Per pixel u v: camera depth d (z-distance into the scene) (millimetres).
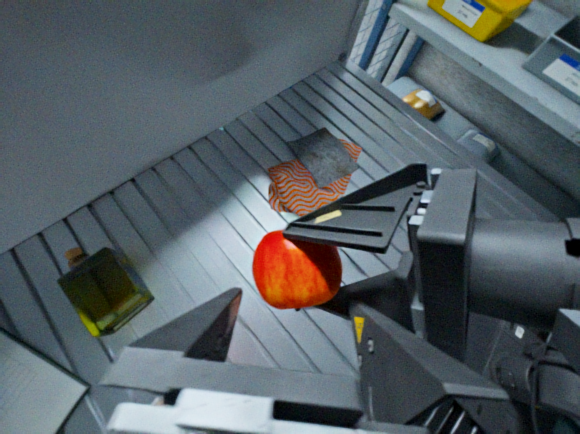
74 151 398
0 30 254
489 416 363
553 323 106
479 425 367
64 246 457
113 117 401
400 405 90
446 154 634
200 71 450
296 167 559
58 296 423
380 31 719
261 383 62
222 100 541
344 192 558
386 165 602
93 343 401
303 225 166
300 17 522
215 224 501
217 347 109
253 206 525
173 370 63
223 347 123
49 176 399
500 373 374
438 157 632
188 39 393
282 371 65
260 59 530
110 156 450
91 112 372
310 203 518
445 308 122
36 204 419
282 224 514
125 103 398
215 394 59
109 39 322
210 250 479
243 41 467
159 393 63
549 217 584
